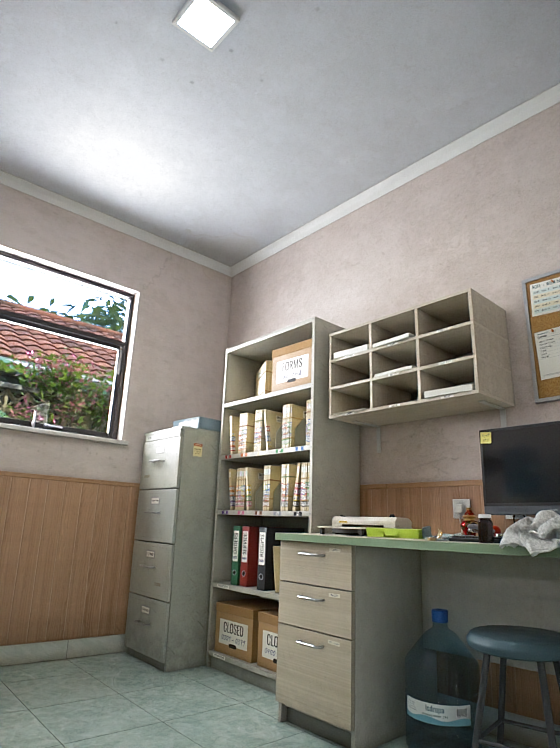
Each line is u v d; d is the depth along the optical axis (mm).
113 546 3046
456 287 2489
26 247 3035
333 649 1861
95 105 2466
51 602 2752
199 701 2199
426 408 2225
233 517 3025
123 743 1739
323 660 1884
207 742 1785
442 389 2046
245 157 2810
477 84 2266
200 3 1922
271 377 3004
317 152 2751
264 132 2619
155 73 2275
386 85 2299
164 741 1775
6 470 2737
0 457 2729
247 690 2375
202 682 2465
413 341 2241
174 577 2740
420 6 1921
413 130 2563
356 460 2681
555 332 2064
